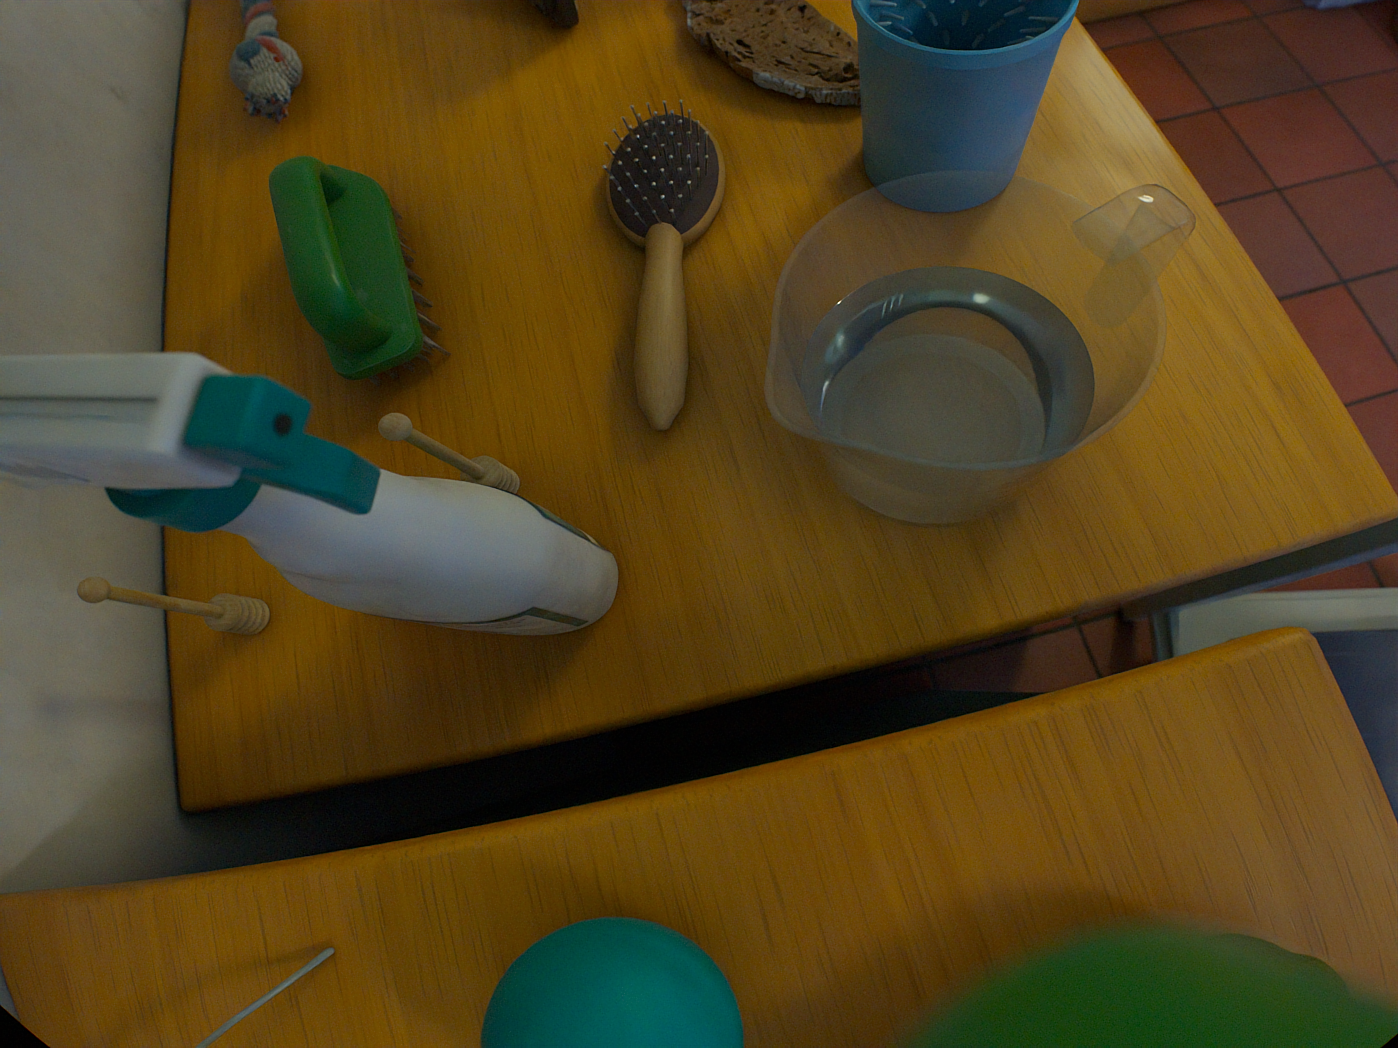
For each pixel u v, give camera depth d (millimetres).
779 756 459
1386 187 1220
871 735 446
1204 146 1296
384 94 541
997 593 361
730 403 415
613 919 201
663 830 235
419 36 560
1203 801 216
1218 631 881
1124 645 1026
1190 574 352
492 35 548
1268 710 223
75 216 446
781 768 240
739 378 420
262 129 547
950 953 211
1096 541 363
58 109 452
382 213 452
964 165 396
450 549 259
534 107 515
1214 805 215
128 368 144
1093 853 216
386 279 433
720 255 451
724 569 382
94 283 448
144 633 403
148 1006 230
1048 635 1045
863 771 234
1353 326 1142
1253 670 228
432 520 255
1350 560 542
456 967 226
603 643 377
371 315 399
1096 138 446
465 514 267
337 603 288
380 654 390
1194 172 1279
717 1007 181
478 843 241
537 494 411
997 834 222
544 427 425
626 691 367
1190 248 412
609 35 531
